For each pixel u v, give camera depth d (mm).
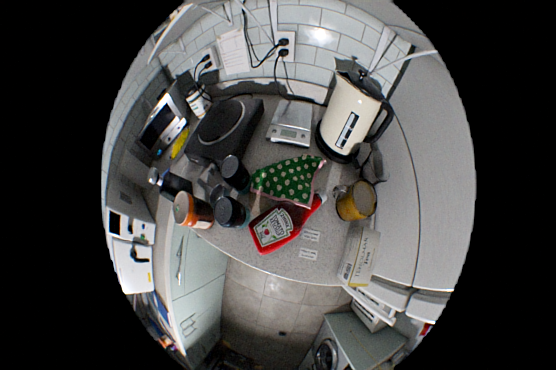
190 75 308
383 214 258
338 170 330
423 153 114
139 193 229
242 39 211
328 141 308
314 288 932
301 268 246
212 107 335
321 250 260
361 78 154
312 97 412
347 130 239
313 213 290
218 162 263
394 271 142
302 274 241
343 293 889
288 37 195
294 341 660
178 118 325
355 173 329
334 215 288
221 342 507
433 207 77
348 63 237
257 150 345
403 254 135
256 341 631
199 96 319
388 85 215
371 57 169
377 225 275
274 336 690
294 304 869
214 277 660
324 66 286
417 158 137
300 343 643
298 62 300
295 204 259
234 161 218
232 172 210
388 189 255
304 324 767
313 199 270
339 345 316
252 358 456
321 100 411
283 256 256
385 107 174
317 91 379
